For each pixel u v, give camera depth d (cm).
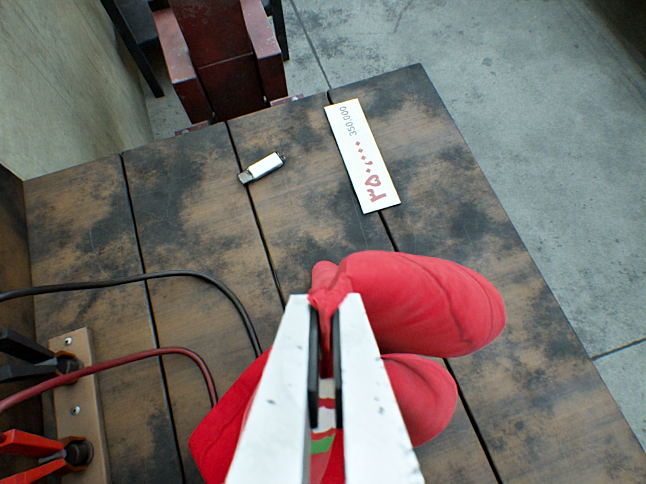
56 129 79.7
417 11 180.2
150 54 176.7
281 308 47.7
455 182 52.8
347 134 55.6
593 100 159.8
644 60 165.8
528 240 140.0
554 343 45.2
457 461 41.4
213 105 75.6
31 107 72.9
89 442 41.9
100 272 50.1
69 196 54.1
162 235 51.6
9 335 36.1
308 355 10.5
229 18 62.2
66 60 96.9
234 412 43.3
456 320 18.0
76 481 40.9
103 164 55.7
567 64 166.6
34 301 49.1
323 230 51.1
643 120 155.7
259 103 78.9
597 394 43.2
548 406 42.9
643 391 121.8
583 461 41.0
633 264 135.7
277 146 55.8
